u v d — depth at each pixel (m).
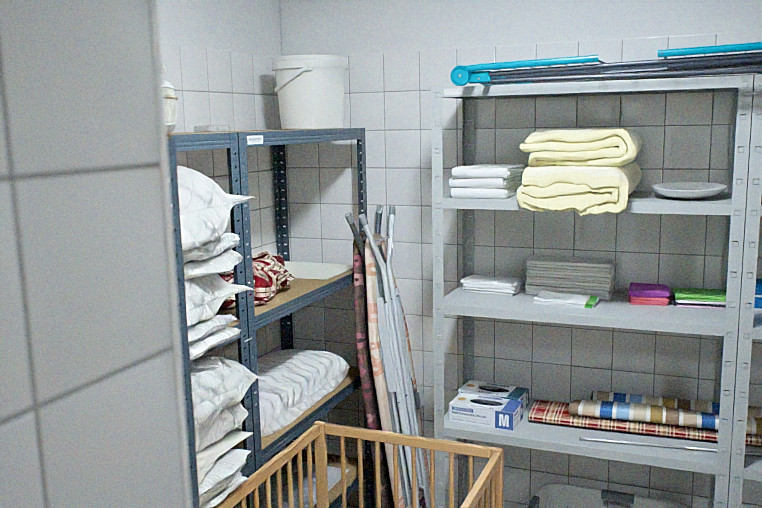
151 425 0.608
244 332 2.238
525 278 2.929
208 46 2.701
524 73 2.267
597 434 2.626
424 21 2.920
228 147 2.120
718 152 2.599
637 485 2.898
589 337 2.873
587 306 2.550
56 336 0.513
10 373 0.479
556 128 2.791
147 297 0.596
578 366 2.909
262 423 2.446
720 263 2.655
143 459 0.601
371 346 2.826
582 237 2.821
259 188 3.047
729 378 2.318
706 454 2.454
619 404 2.693
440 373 2.683
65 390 0.522
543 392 2.978
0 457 0.475
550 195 2.368
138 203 0.582
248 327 2.258
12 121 0.472
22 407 0.489
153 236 0.600
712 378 2.729
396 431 2.962
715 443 2.535
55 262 0.509
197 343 1.924
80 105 0.523
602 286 2.659
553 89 2.376
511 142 2.863
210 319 1.984
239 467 2.095
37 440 0.504
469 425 2.727
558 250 2.863
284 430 2.515
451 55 2.894
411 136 3.010
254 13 2.966
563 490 2.952
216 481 2.001
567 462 2.989
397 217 3.090
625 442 2.539
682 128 2.629
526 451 3.046
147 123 0.587
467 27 2.861
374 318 2.834
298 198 3.250
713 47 2.049
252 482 2.199
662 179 2.683
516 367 3.003
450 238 3.019
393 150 3.048
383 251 2.972
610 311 2.501
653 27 2.618
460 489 3.187
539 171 2.398
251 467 2.310
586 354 2.888
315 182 3.206
